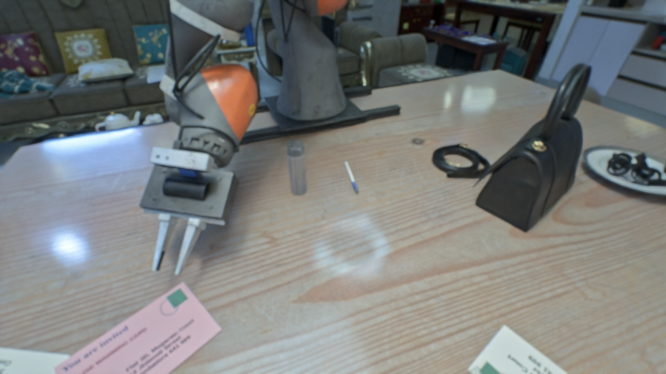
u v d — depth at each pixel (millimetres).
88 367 420
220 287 523
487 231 618
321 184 751
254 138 919
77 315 486
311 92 924
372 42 2644
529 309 482
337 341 447
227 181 516
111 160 855
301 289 517
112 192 739
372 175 779
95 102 2404
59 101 2315
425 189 730
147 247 597
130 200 713
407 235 612
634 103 2824
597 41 2974
